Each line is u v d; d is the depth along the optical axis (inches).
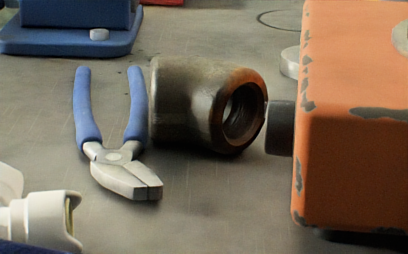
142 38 33.61
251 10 38.53
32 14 32.14
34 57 30.80
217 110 21.75
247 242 18.56
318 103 17.33
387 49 21.14
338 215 17.86
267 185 21.30
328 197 17.75
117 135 24.09
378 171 17.43
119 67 30.00
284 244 18.53
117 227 19.02
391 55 20.66
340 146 17.34
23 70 29.35
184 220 19.43
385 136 17.16
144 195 19.87
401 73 19.32
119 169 20.65
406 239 18.91
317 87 18.21
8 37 31.11
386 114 17.09
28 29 32.23
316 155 17.47
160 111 22.21
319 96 17.67
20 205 17.19
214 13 37.79
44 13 32.12
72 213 18.01
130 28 32.82
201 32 34.72
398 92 18.06
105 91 27.57
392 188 17.52
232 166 22.32
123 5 31.99
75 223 19.13
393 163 17.33
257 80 22.69
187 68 22.57
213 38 33.93
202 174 21.80
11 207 17.15
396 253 18.31
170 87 22.25
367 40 21.87
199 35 34.29
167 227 19.09
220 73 22.18
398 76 19.11
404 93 18.02
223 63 22.70
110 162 21.03
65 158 22.48
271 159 22.83
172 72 22.45
